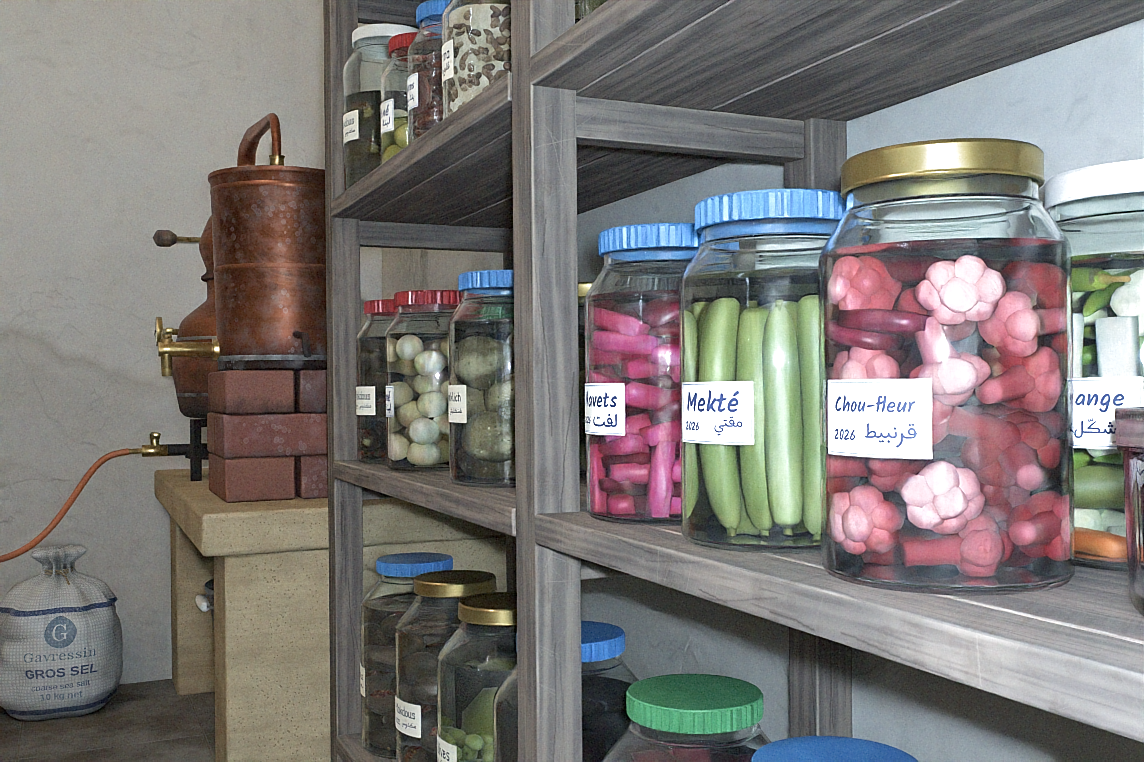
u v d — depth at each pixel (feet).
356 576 5.085
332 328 5.052
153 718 6.872
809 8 2.290
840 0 2.244
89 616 6.923
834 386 1.818
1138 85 2.475
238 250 5.569
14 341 7.412
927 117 3.083
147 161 7.763
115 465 7.668
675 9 2.289
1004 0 2.254
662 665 4.493
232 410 5.435
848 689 3.281
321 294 5.656
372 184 4.339
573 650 2.910
